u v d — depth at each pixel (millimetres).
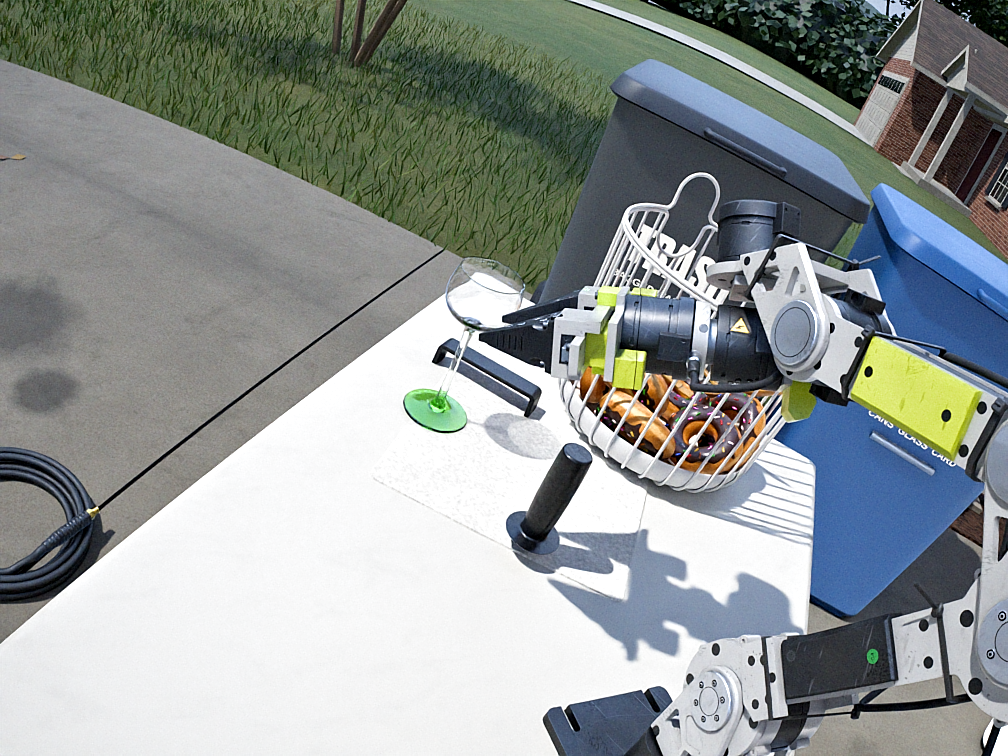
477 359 950
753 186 1646
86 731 442
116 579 550
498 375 937
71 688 461
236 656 544
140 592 551
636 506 883
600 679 662
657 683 681
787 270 490
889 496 1874
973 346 1626
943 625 349
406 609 647
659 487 936
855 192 1640
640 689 668
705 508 937
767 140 1684
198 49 4438
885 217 1786
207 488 664
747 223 556
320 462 749
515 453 877
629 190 1736
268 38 5074
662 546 846
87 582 535
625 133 1675
